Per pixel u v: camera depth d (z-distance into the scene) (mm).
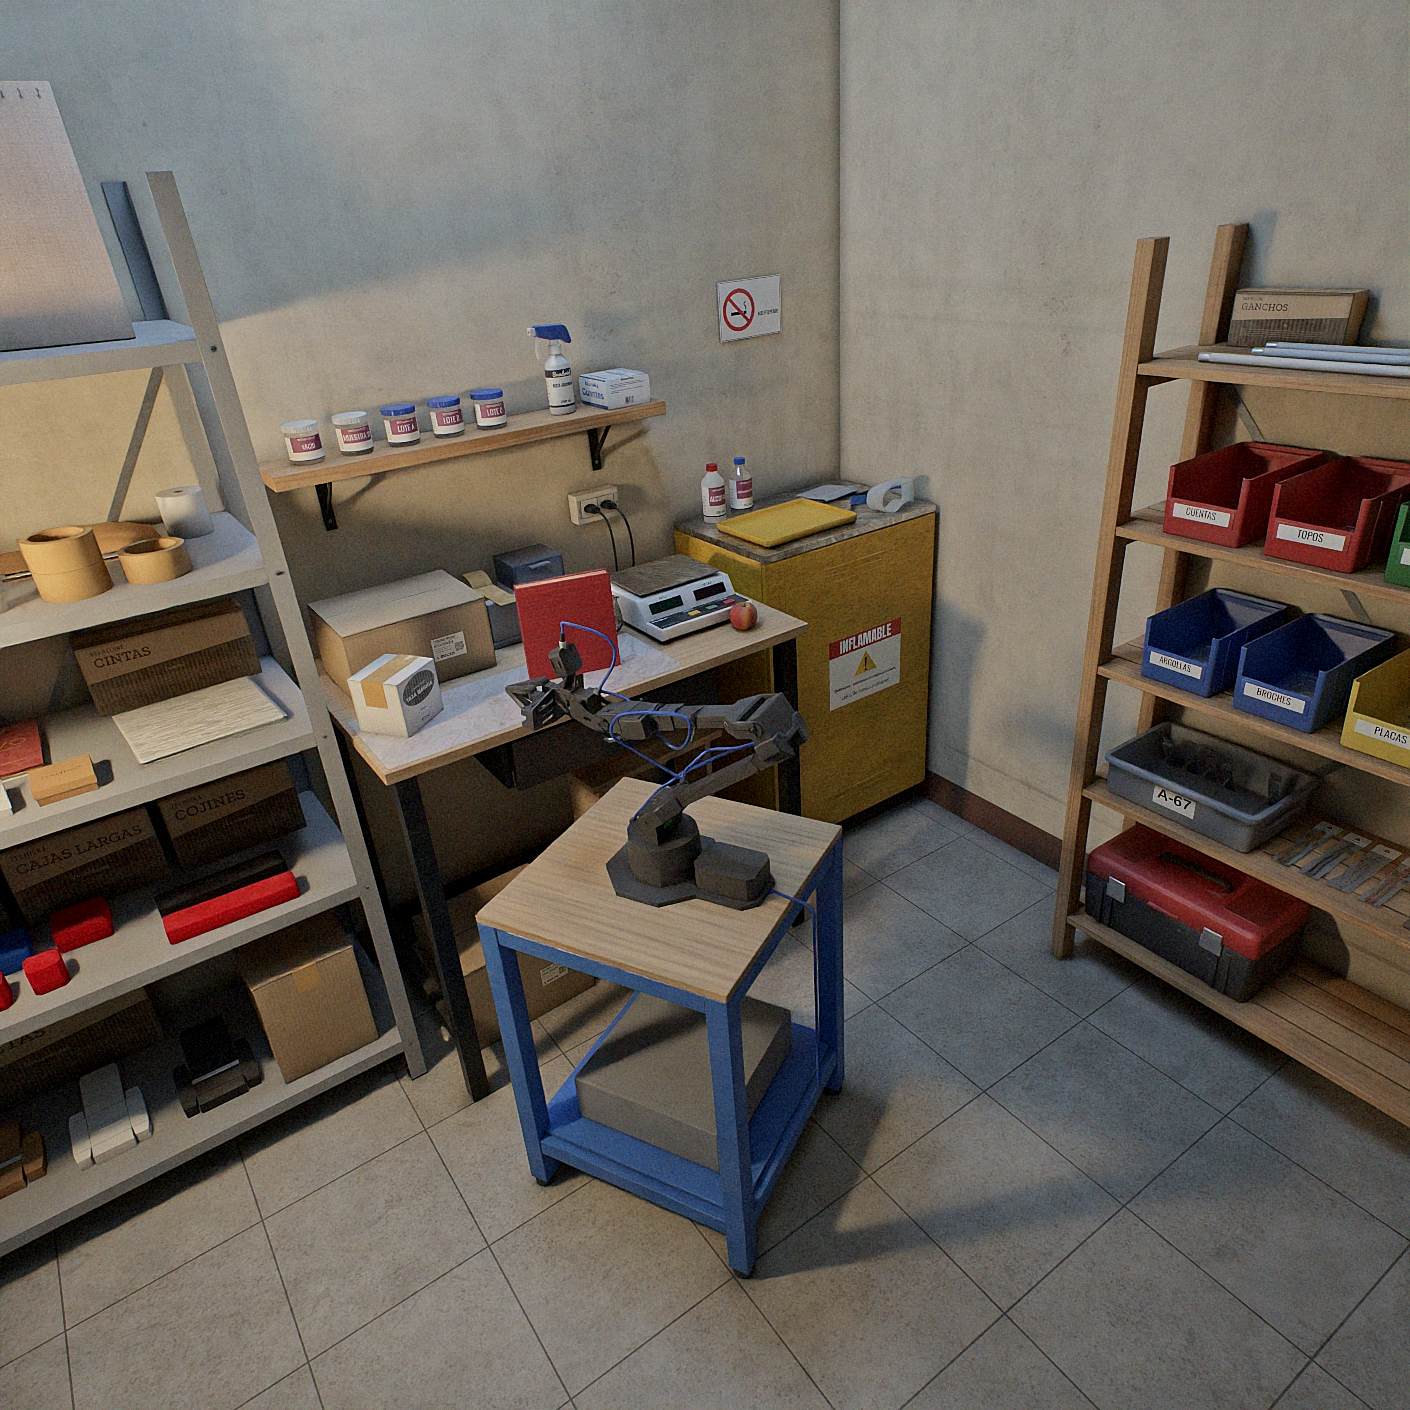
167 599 1637
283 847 2152
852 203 2611
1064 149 2099
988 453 2502
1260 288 1848
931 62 2293
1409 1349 1652
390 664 1919
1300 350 1720
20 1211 1916
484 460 2329
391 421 2073
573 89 2162
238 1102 2101
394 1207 1990
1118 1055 2198
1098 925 2364
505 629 2230
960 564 2697
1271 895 2146
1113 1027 2268
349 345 2080
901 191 2471
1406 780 1667
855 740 2821
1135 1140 2010
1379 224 1698
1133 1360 1655
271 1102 2094
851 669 2708
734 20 2314
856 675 2728
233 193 1880
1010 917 2615
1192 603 2064
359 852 1991
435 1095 2227
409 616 2012
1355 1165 1938
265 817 2154
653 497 2629
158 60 1757
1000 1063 2197
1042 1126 2050
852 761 2846
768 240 2561
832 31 2465
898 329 2616
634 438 2536
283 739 1835
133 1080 2177
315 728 1850
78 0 1677
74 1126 2050
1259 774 2143
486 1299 1813
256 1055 2213
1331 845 1997
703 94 2331
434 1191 2014
